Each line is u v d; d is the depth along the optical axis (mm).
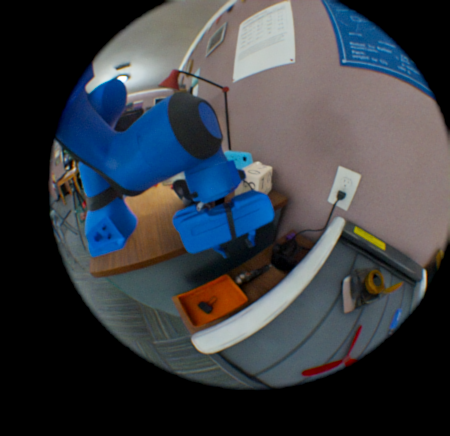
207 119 121
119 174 94
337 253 182
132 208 305
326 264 165
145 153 90
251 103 486
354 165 258
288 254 303
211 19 394
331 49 155
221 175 198
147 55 654
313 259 146
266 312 85
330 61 185
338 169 294
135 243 198
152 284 205
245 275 267
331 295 111
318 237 396
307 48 206
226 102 494
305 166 383
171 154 99
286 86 335
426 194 78
